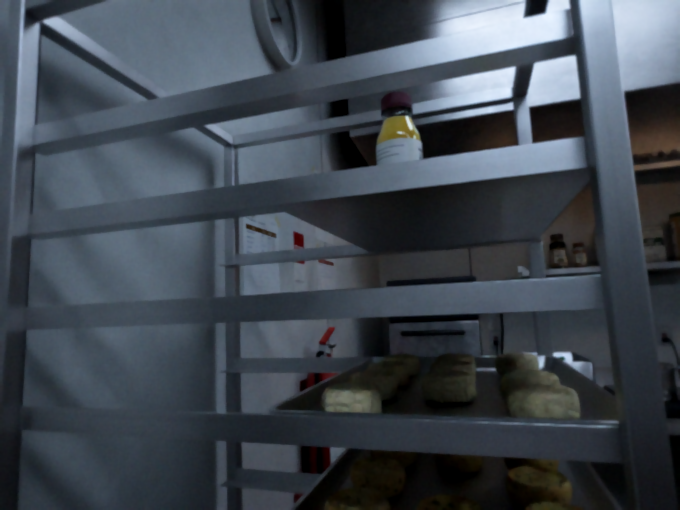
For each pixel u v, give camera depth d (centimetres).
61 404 62.5
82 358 66.3
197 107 47.8
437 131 269.9
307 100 46.1
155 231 83.7
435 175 39.1
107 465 69.1
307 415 41.3
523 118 82.8
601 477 226.8
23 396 57.5
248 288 115.7
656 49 151.2
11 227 51.5
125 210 49.3
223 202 45.5
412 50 41.1
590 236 240.6
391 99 55.3
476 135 262.4
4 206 52.0
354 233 63.3
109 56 67.9
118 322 47.9
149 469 77.5
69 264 65.5
